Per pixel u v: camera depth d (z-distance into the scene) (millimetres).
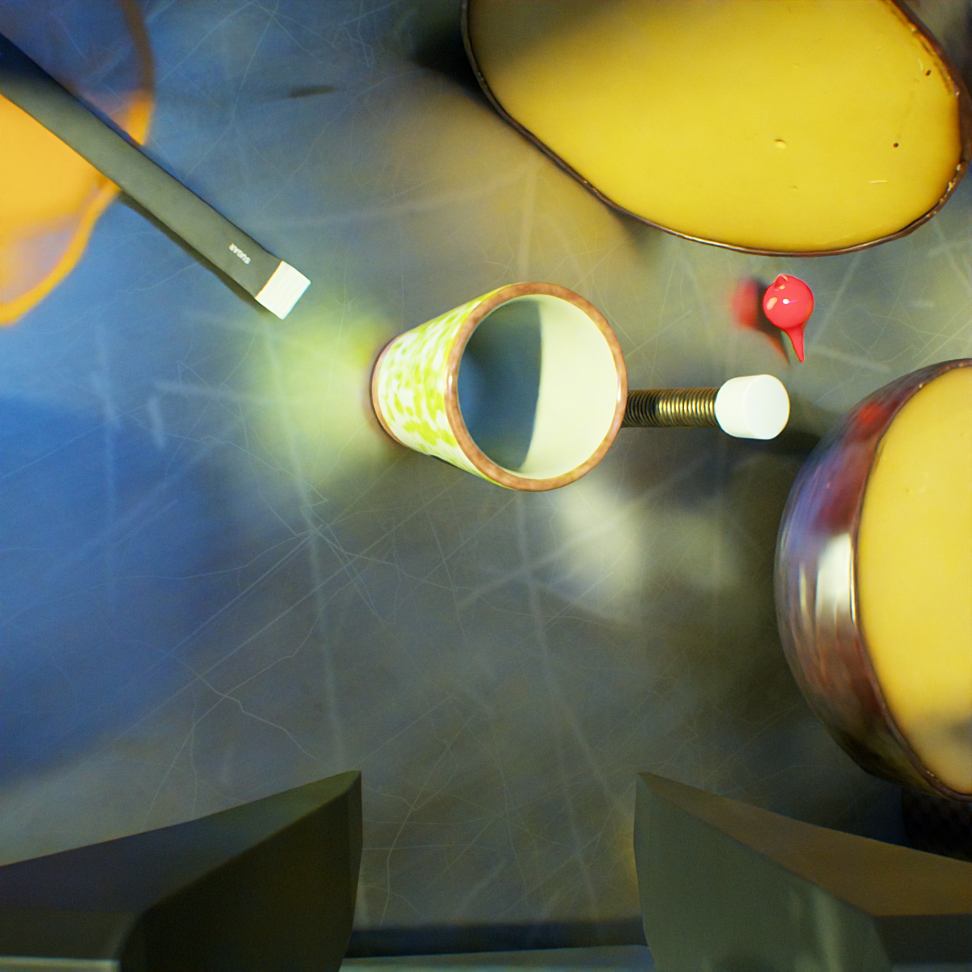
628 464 399
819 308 430
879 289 442
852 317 437
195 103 333
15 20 311
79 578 326
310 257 350
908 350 450
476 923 383
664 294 402
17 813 322
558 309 322
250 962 119
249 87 339
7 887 100
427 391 315
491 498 378
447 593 373
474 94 369
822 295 431
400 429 346
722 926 127
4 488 317
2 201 312
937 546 366
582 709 396
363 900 366
